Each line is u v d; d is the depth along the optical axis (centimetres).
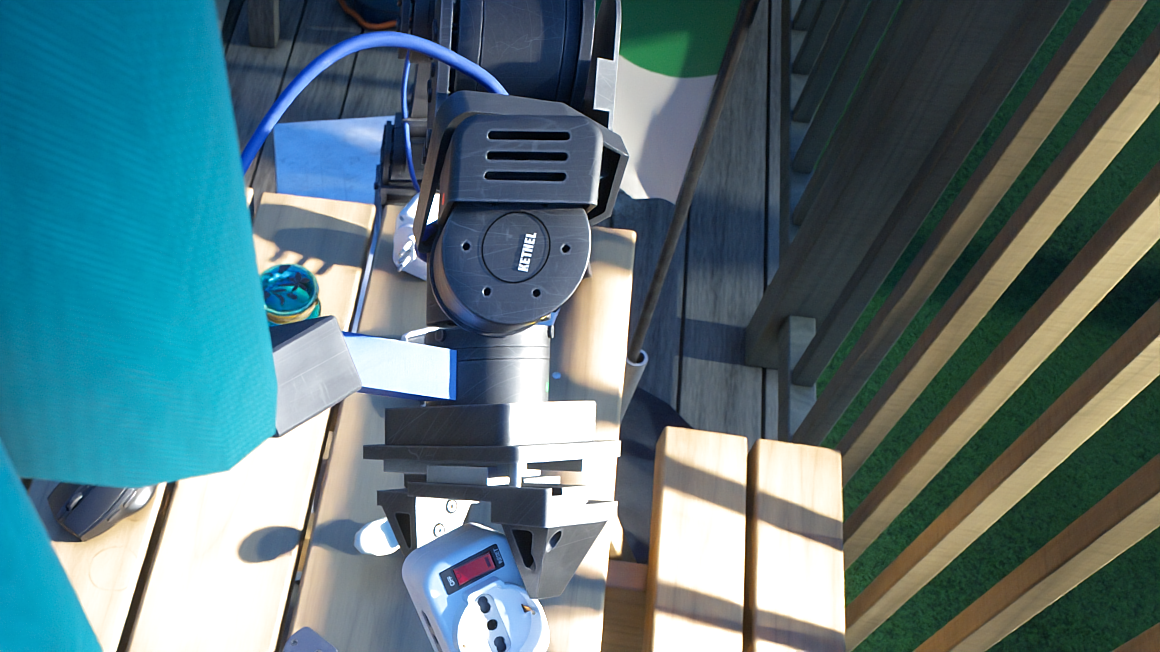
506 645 49.6
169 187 16.5
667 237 131.6
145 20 14.3
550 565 45.8
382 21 230.2
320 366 41.3
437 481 48.2
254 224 107.1
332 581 88.7
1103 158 98.0
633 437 174.3
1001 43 117.1
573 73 43.5
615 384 96.0
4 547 15.7
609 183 44.7
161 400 19.9
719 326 190.1
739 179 205.4
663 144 122.8
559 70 43.5
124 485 21.1
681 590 118.8
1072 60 102.8
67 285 16.4
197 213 17.5
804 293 169.1
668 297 193.6
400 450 49.7
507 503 44.3
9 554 15.9
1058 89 105.6
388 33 40.6
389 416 50.6
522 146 38.4
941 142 128.1
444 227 40.8
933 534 113.0
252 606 88.1
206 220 17.8
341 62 226.5
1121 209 90.1
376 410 96.1
